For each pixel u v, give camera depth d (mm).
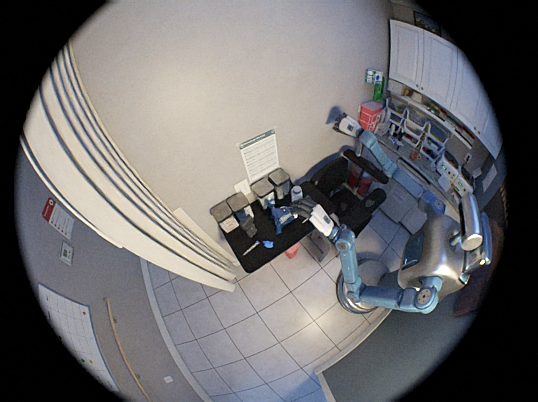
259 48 455
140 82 324
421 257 407
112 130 358
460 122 484
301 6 323
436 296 228
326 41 525
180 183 696
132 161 485
